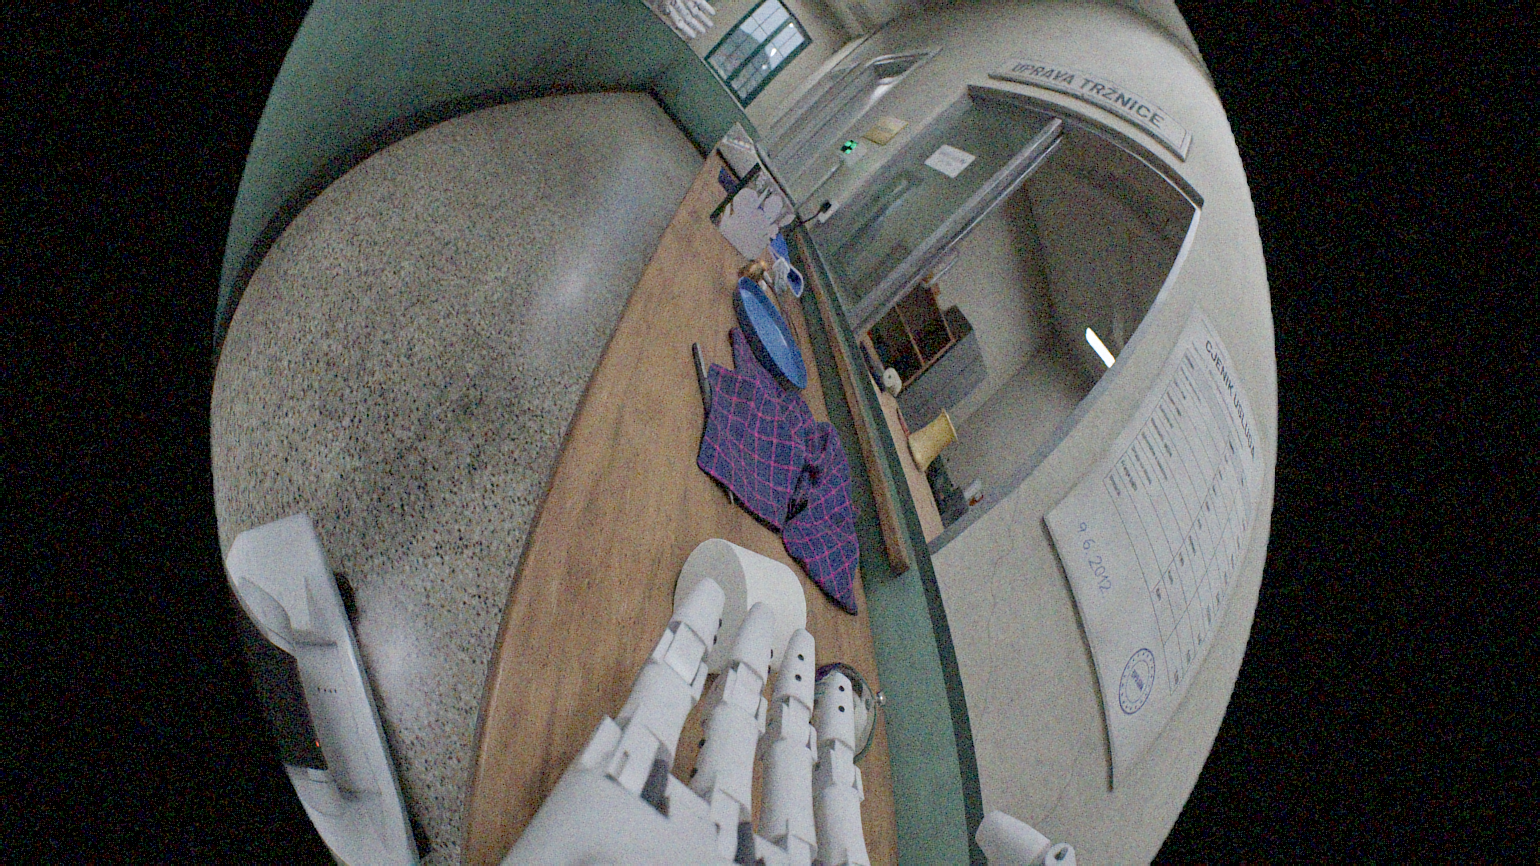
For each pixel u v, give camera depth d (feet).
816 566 1.157
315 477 1.196
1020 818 0.511
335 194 1.623
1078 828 0.278
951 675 1.023
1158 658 0.323
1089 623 0.668
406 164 2.946
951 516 11.371
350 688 0.617
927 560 1.348
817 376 2.512
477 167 4.361
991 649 0.955
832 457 1.459
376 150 2.326
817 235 4.134
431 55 2.365
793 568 1.109
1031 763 0.605
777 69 16.834
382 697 1.171
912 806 0.835
